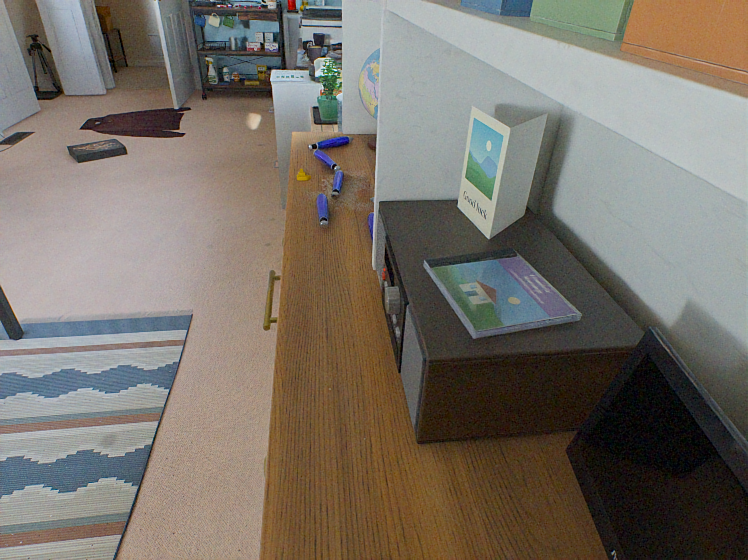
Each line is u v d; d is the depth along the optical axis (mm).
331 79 2151
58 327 1854
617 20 195
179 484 1324
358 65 1377
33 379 1622
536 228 678
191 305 2012
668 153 135
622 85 154
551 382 482
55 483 1307
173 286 2124
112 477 1328
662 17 151
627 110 152
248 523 1240
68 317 1911
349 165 1248
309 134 1464
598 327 491
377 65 1209
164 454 1402
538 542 437
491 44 262
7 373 1641
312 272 806
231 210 2796
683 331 488
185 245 2433
